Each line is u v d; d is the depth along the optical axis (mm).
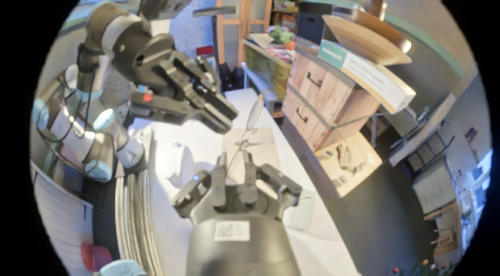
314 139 575
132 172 345
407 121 1720
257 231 63
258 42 762
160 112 95
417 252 563
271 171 146
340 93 369
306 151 687
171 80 103
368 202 1121
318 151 621
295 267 52
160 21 71
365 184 1255
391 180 1295
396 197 1138
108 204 776
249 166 156
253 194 107
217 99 148
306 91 522
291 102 656
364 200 1137
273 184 144
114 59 65
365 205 1101
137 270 53
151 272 179
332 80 380
